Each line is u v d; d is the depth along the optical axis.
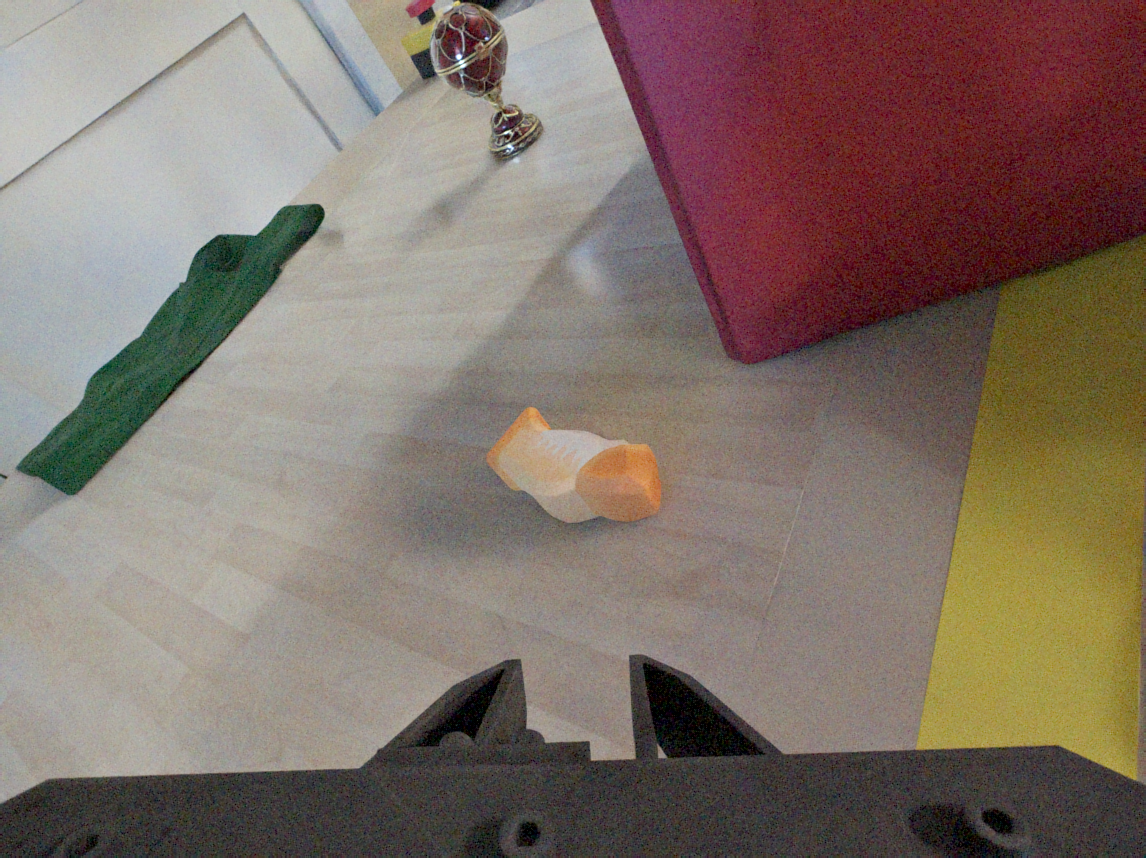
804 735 0.157
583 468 0.212
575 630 0.205
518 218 0.429
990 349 0.202
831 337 0.235
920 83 0.163
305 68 0.916
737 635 0.180
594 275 0.338
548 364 0.305
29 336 0.706
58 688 0.318
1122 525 0.155
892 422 0.202
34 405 0.710
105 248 0.754
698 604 0.191
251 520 0.337
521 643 0.211
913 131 0.173
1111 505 0.159
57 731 0.295
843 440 0.206
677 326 0.279
